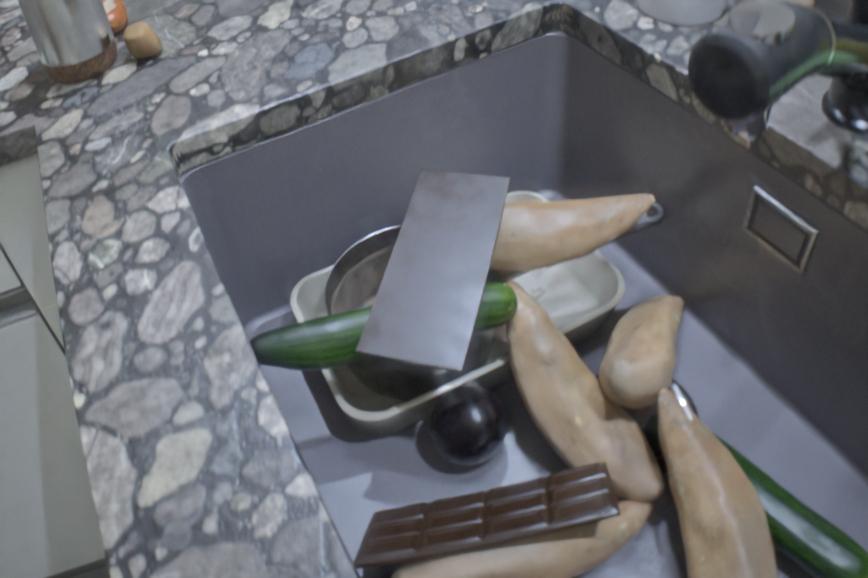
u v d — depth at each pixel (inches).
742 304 19.45
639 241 23.97
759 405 18.41
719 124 18.62
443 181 22.18
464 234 20.34
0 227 25.21
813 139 15.90
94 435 12.83
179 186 19.20
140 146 21.13
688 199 20.84
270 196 23.38
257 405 12.97
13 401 29.25
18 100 24.91
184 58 25.34
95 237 17.94
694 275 21.43
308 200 24.05
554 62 25.36
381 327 18.58
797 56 10.91
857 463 15.64
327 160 23.60
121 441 12.64
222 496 11.40
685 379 19.93
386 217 25.78
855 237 14.80
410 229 21.01
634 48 21.28
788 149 16.33
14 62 27.67
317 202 24.24
